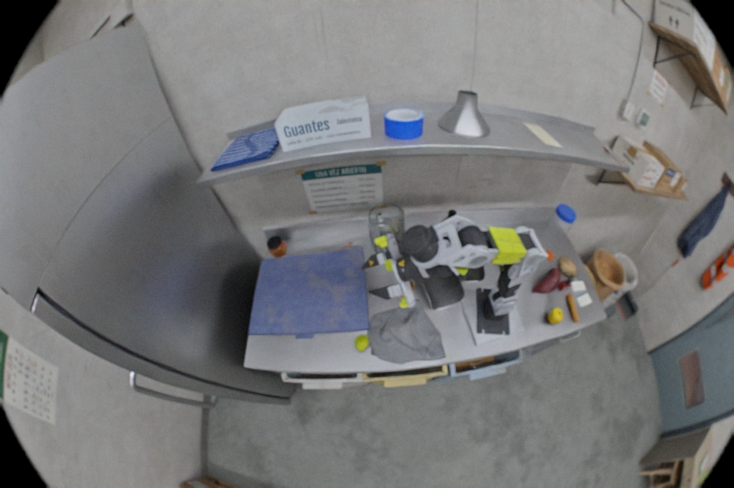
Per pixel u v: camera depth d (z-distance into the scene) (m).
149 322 0.416
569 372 1.243
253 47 0.426
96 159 0.238
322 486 0.971
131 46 0.206
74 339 0.165
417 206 0.971
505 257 0.414
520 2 0.302
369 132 0.504
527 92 0.547
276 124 0.454
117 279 0.327
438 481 0.956
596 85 0.444
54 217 0.138
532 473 0.838
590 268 1.184
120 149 0.311
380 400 1.355
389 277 0.905
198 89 0.480
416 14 0.392
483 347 0.702
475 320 0.749
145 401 0.723
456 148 0.482
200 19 0.298
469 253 0.379
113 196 0.313
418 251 0.381
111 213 0.311
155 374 0.387
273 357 0.730
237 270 0.925
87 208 0.234
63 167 0.143
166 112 0.452
